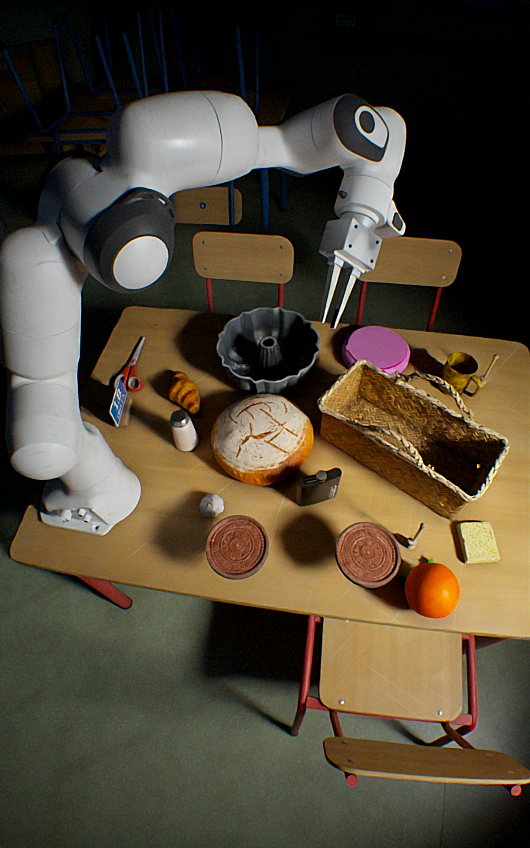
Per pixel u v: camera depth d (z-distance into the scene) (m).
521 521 0.904
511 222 2.711
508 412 1.066
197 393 1.081
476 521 0.908
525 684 1.254
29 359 0.542
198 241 1.401
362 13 2.502
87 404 1.109
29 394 0.631
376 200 0.659
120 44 2.891
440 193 2.917
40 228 0.480
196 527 0.915
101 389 1.136
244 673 1.309
